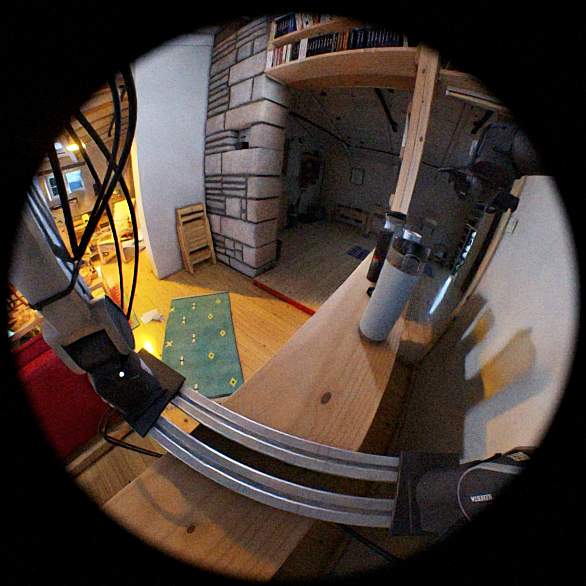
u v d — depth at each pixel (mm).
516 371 309
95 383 134
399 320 502
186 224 2005
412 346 1573
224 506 143
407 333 1712
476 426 366
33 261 52
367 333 412
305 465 185
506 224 560
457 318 987
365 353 401
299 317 1850
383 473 169
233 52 781
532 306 321
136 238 152
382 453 866
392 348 416
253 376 333
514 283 455
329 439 248
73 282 91
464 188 225
